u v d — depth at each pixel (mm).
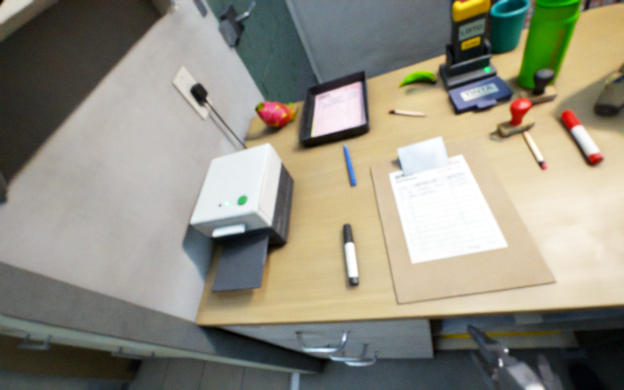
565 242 389
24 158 345
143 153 517
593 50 561
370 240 511
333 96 820
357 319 442
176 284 536
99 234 416
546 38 481
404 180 553
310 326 529
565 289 359
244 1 1079
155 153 543
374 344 707
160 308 492
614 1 1305
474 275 407
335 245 534
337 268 504
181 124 627
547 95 523
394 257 471
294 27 1725
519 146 503
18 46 355
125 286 440
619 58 526
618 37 555
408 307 421
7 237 316
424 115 635
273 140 818
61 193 378
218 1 887
